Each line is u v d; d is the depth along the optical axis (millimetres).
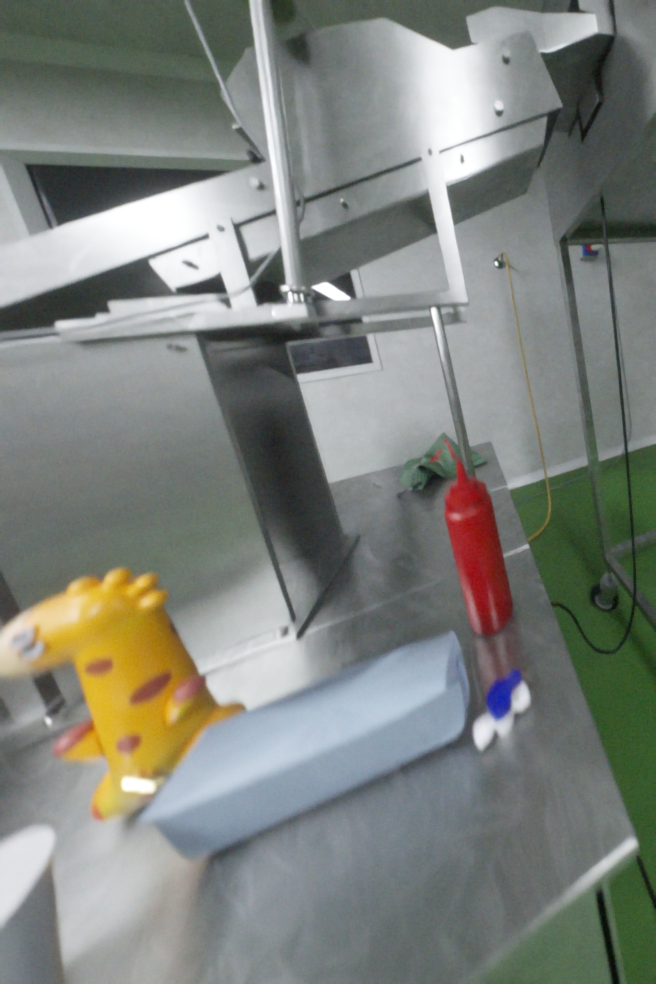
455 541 274
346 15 1169
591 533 1295
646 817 507
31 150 1126
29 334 237
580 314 1984
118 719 188
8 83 1098
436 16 1222
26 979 128
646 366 2208
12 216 1123
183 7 1066
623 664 752
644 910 425
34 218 1158
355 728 179
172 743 202
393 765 198
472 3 1199
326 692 203
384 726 181
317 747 173
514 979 161
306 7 1124
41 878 136
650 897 434
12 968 124
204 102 1280
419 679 200
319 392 1515
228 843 176
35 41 1088
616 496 1568
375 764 191
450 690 200
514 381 1866
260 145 277
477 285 1738
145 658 198
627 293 2097
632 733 618
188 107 1265
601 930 181
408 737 192
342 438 1568
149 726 195
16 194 1127
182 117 1261
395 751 192
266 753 174
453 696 202
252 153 321
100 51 1147
